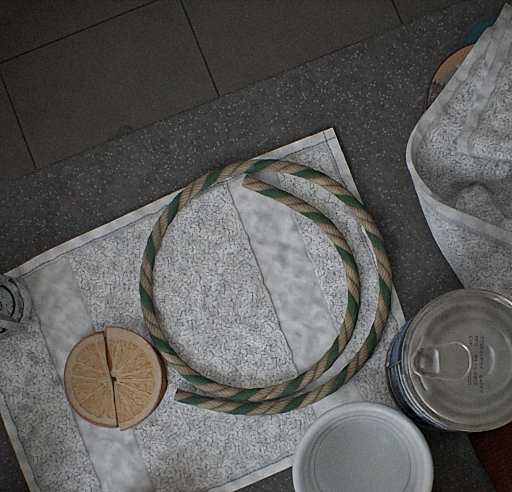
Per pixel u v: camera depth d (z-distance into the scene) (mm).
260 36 1776
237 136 833
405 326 751
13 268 829
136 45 1782
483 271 791
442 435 808
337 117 831
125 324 819
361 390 809
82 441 812
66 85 1780
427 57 833
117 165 834
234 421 810
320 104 833
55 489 810
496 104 793
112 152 835
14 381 814
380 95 832
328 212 821
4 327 788
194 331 817
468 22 835
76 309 821
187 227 824
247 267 820
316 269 818
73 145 1770
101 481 809
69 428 813
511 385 699
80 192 833
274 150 827
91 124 1772
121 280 822
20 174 1769
